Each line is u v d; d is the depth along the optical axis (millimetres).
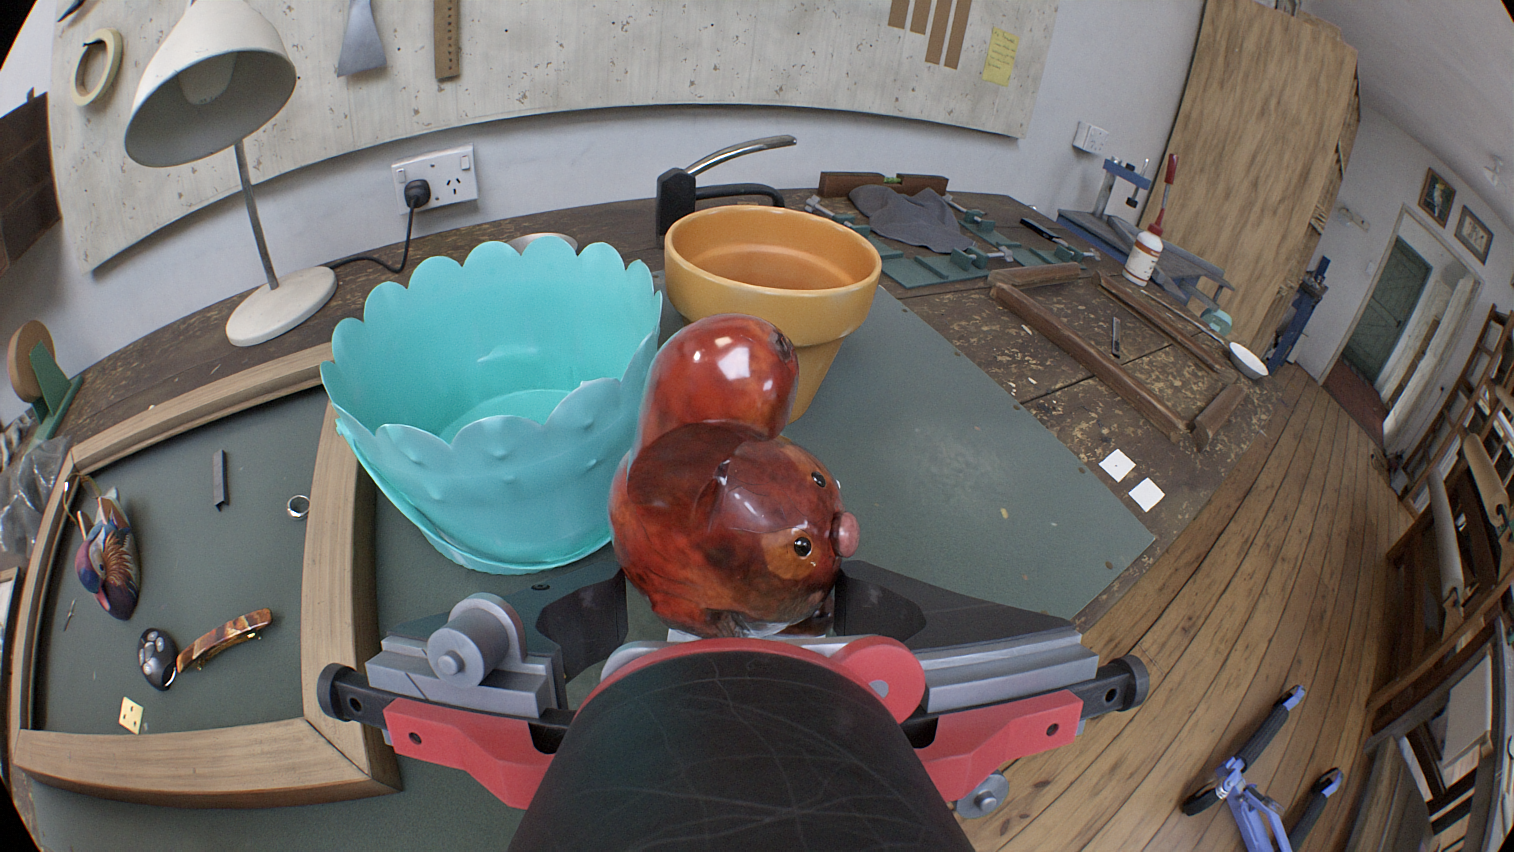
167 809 81
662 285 532
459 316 317
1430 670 611
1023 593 301
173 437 275
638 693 57
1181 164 1283
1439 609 908
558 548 267
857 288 296
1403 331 3163
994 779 82
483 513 225
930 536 330
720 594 140
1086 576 314
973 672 90
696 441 108
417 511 223
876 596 146
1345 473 2069
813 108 792
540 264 324
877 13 672
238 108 219
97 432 242
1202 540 1542
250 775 116
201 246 407
